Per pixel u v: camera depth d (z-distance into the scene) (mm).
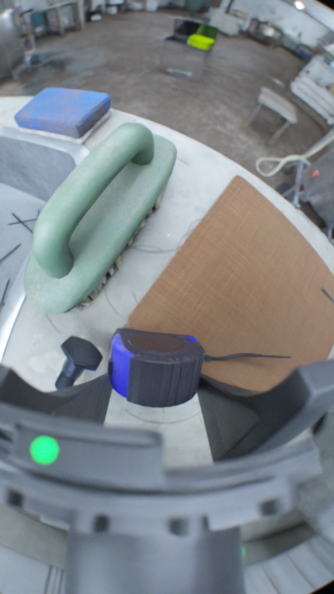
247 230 185
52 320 165
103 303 171
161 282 173
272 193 196
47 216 81
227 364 177
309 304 192
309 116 1401
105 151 85
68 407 69
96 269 127
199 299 176
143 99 1127
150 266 176
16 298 159
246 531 180
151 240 177
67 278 123
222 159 190
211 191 186
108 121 177
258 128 1238
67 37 1067
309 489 160
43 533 120
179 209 182
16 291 159
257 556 120
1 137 161
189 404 176
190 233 177
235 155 1184
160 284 173
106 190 127
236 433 68
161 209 180
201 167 186
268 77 1380
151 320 171
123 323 172
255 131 1230
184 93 1174
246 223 185
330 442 136
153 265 177
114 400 169
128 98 1113
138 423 170
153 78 1152
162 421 173
